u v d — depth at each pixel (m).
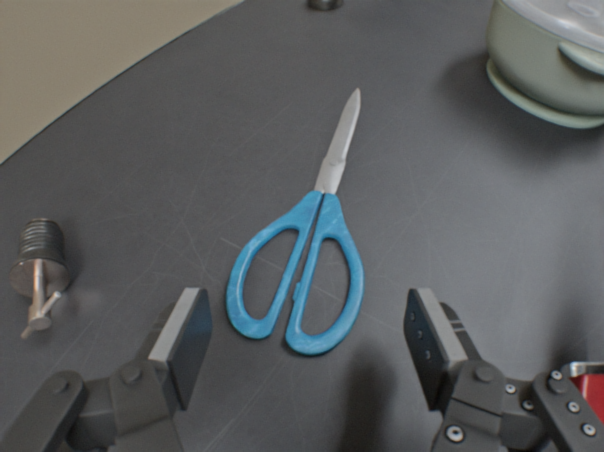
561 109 0.210
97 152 0.232
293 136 0.224
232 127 0.234
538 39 0.181
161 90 0.269
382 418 0.130
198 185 0.206
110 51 0.274
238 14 0.343
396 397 0.134
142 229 0.190
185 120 0.243
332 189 0.192
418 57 0.272
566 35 0.167
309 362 0.145
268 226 0.180
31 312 0.140
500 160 0.202
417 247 0.172
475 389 0.075
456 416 0.069
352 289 0.157
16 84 0.221
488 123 0.221
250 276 0.170
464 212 0.182
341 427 0.129
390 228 0.180
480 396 0.073
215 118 0.241
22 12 0.198
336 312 0.156
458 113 0.228
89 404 0.076
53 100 0.253
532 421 0.072
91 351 0.152
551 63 0.184
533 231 0.172
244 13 0.343
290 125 0.231
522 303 0.151
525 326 0.145
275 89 0.256
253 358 0.147
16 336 0.157
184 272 0.173
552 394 0.071
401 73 0.259
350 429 0.128
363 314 0.155
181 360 0.094
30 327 0.144
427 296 0.112
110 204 0.203
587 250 0.163
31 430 0.062
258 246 0.174
